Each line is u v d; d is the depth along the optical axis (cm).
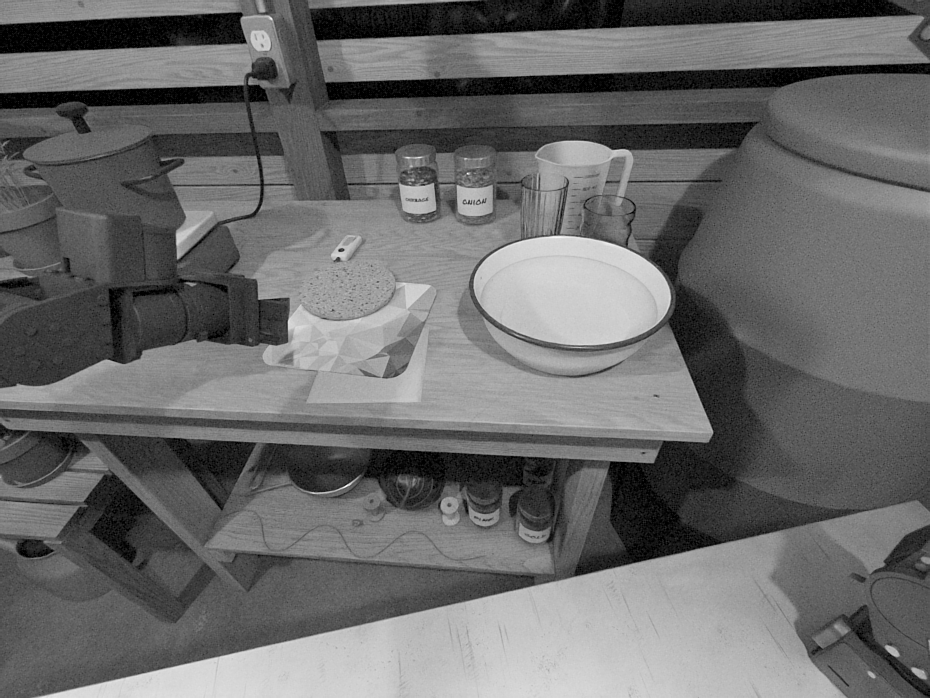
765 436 68.7
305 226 89.1
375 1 80.9
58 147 56.9
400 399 53.4
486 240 81.4
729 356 67.6
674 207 101.1
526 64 85.2
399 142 97.1
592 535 126.7
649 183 98.2
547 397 52.6
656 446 55.1
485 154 78.3
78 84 95.3
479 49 84.3
